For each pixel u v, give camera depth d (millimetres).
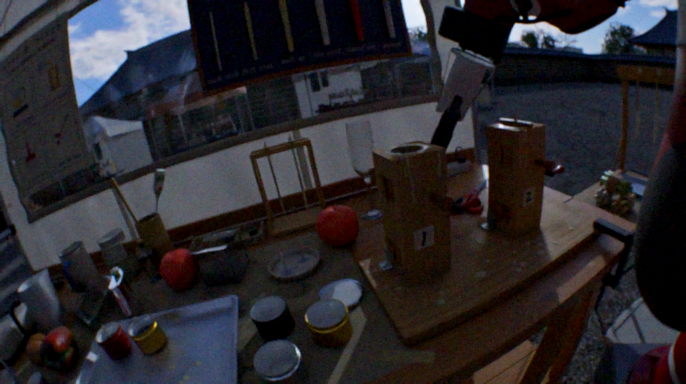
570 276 323
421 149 339
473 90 375
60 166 569
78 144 577
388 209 378
